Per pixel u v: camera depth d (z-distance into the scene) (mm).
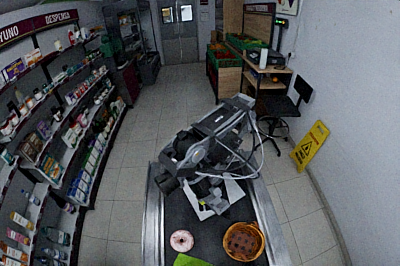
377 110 651
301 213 1224
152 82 3305
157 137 2112
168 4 3182
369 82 684
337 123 1088
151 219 545
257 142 1976
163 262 416
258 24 2195
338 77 992
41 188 811
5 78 436
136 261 955
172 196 630
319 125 1310
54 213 966
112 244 1041
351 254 689
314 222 1124
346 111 966
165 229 520
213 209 366
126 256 976
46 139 896
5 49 433
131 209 1339
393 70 451
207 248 464
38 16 689
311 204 1273
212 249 460
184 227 528
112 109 2324
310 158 1413
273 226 503
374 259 419
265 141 1886
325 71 1134
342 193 1002
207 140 365
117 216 1267
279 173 1604
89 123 1577
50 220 875
